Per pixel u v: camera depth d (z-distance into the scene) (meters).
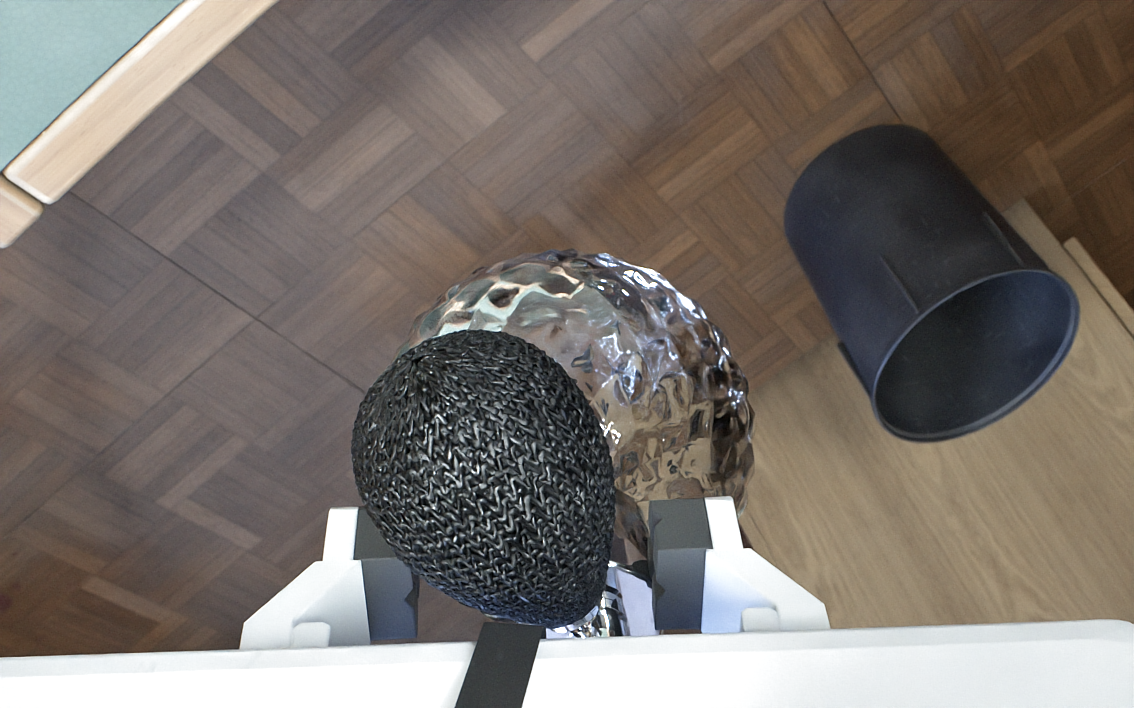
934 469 1.765
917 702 0.223
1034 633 0.237
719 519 0.269
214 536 1.729
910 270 1.520
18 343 1.404
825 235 1.612
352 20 1.287
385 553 0.256
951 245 1.518
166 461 1.607
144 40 0.433
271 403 1.606
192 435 1.594
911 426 1.662
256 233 1.425
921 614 1.716
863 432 1.824
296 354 1.567
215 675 0.218
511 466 0.229
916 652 0.231
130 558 1.699
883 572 1.754
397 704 0.216
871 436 1.818
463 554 0.235
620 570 0.276
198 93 1.280
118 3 0.419
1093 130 1.780
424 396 0.229
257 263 1.453
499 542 0.234
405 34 1.321
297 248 1.460
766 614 0.248
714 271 1.722
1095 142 1.799
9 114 0.431
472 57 1.369
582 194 1.554
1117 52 1.690
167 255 1.401
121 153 1.294
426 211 1.490
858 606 1.755
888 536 1.765
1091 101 1.739
